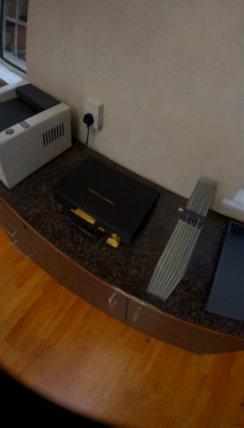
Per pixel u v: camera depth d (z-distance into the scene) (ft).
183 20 1.957
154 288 1.442
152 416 1.011
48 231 1.651
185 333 1.742
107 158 2.846
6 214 2.094
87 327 2.441
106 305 2.212
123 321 2.514
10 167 1.756
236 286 1.755
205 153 2.422
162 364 2.217
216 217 2.540
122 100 2.496
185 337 1.867
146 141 2.611
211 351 2.051
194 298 1.576
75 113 2.845
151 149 2.635
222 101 2.142
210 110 2.214
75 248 1.633
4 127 1.892
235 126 2.198
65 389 0.977
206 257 2.013
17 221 1.938
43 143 2.194
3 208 2.025
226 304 1.562
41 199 1.912
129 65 2.298
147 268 1.728
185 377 2.040
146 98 2.385
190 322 1.356
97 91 2.567
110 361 1.981
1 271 2.498
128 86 2.399
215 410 1.346
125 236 1.778
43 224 1.687
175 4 1.919
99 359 1.939
